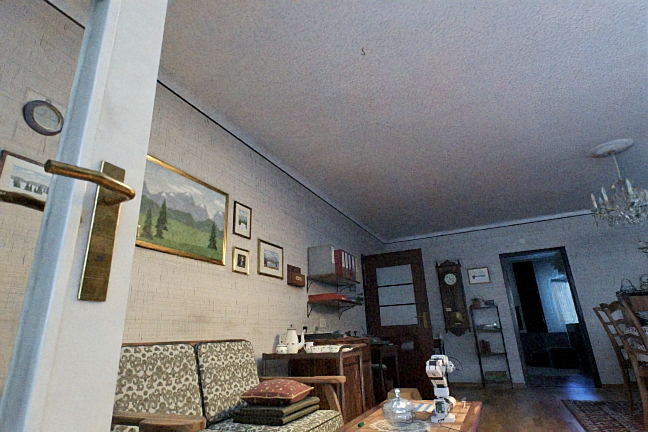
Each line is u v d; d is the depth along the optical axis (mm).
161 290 2138
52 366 443
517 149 3677
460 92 2761
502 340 5701
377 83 2623
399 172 4086
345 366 3168
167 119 2424
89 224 516
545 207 5492
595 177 4457
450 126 3213
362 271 5494
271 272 3213
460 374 5823
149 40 685
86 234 510
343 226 5111
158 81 2404
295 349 2970
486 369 5686
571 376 6332
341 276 3905
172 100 2497
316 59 2371
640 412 3538
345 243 5063
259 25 2096
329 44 2254
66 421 447
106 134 566
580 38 2292
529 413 3721
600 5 2061
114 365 516
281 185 3688
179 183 2401
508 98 2857
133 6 662
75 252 492
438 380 1464
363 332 5086
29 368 439
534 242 5886
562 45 2342
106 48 588
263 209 3301
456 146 3565
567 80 2678
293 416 1916
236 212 2906
